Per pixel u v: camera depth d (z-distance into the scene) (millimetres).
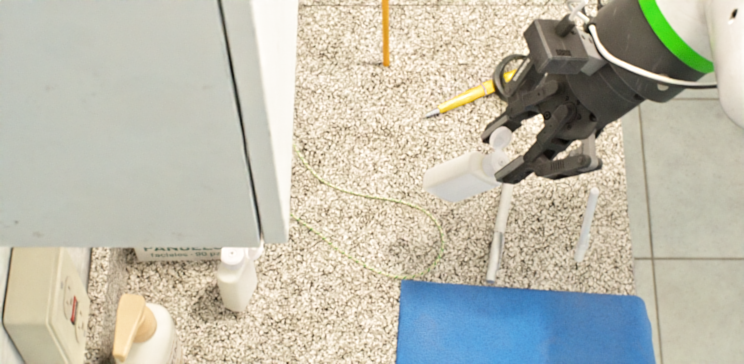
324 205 1597
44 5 672
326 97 1662
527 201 1594
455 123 1642
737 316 2408
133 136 772
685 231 2484
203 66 714
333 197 1602
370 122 1645
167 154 788
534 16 1708
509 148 1625
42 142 779
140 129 766
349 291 1548
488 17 1709
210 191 823
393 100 1658
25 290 1162
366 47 1693
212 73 719
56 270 1171
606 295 1535
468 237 1575
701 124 2582
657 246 2472
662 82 1251
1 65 716
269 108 757
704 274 2445
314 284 1553
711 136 2570
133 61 711
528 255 1563
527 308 1528
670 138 2570
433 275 1555
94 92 736
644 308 1532
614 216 1583
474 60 1681
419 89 1664
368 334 1525
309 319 1534
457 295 1537
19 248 1179
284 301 1545
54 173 808
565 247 1567
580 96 1316
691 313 2413
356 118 1648
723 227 2486
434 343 1512
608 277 1549
